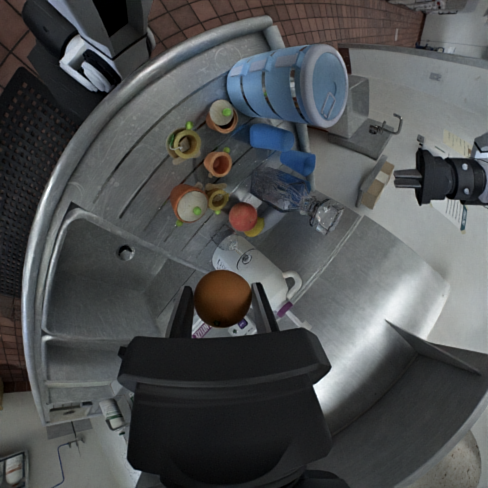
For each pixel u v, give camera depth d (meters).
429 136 0.479
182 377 0.052
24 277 0.112
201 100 0.221
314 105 0.160
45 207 0.117
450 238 0.356
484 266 0.220
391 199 0.537
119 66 0.136
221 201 0.385
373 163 0.621
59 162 0.107
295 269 0.593
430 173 0.155
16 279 0.372
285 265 0.614
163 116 0.202
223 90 0.228
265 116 0.254
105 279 0.566
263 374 0.057
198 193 0.283
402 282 0.432
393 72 0.622
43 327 0.183
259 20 0.104
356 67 0.903
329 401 0.395
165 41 0.334
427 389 0.163
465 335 0.212
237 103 0.243
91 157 0.160
